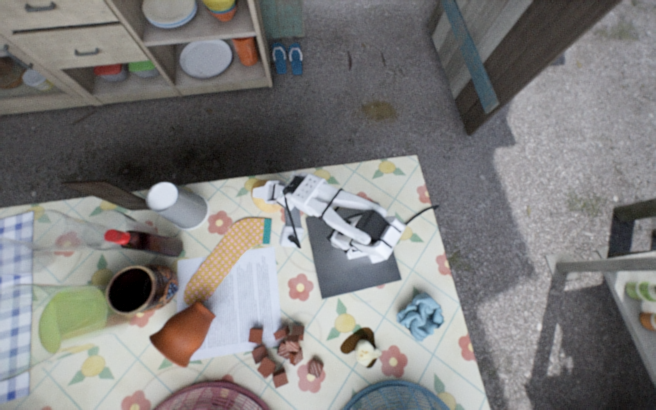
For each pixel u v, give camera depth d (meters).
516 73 1.144
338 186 0.612
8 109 1.497
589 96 1.661
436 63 1.717
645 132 1.588
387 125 1.564
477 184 1.459
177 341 0.434
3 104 1.445
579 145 1.550
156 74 1.533
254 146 1.502
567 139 1.561
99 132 1.508
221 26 1.264
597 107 1.637
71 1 1.001
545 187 1.463
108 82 1.509
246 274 0.546
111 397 0.476
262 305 0.528
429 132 1.555
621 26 1.855
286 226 0.423
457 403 0.485
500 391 1.157
